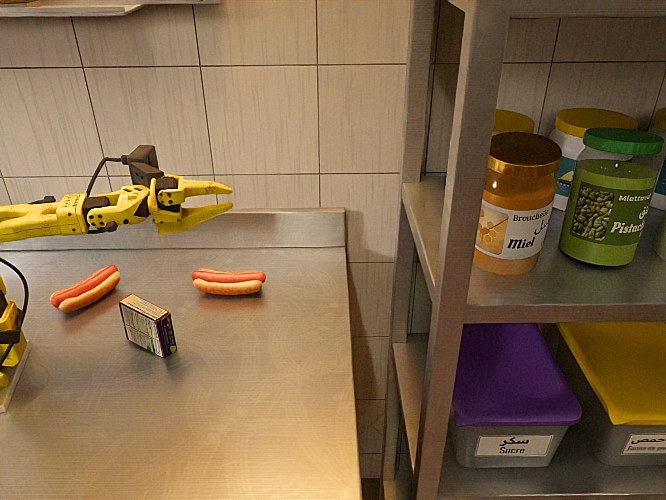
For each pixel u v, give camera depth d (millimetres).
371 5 884
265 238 1083
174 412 728
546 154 656
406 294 1126
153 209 671
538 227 691
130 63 928
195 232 1075
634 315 687
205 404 740
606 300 684
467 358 956
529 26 902
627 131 729
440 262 660
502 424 837
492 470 914
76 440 690
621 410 848
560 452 944
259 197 1059
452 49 920
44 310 923
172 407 736
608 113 882
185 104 965
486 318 688
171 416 723
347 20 895
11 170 1026
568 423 837
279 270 1023
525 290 704
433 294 717
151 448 679
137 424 712
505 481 896
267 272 1018
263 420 716
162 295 958
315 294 956
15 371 779
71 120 978
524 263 725
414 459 934
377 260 1136
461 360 951
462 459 910
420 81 903
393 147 1009
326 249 1088
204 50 918
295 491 626
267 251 1083
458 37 910
